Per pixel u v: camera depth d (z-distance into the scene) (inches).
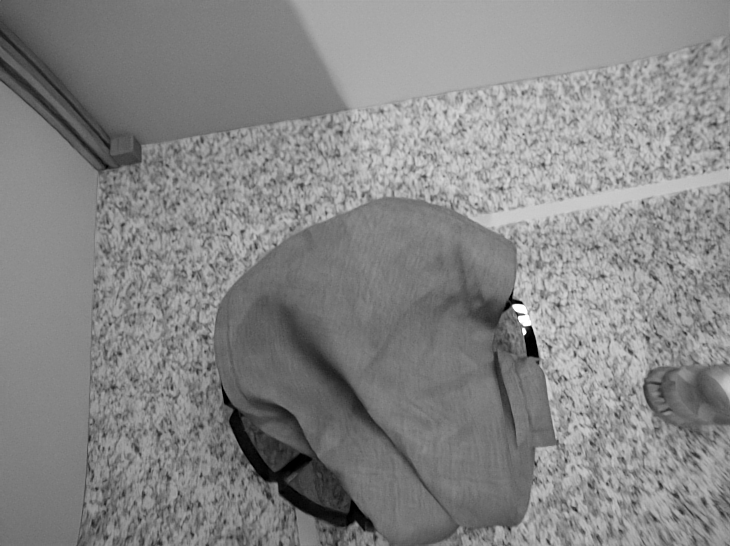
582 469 16.66
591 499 16.29
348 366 12.68
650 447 16.88
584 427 17.22
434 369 13.88
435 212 15.17
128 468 17.19
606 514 16.11
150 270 20.32
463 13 19.10
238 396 12.89
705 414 15.55
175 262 20.43
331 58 20.07
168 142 23.00
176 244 20.78
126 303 19.76
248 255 20.45
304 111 22.89
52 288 17.16
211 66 19.24
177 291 19.90
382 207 15.22
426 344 14.39
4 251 15.09
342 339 12.96
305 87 21.40
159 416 17.90
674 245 19.94
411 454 11.88
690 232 20.15
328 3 17.49
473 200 21.14
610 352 18.26
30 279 16.03
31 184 17.08
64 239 18.54
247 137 22.96
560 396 17.68
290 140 22.80
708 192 20.88
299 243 14.57
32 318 15.77
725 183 21.02
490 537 15.93
